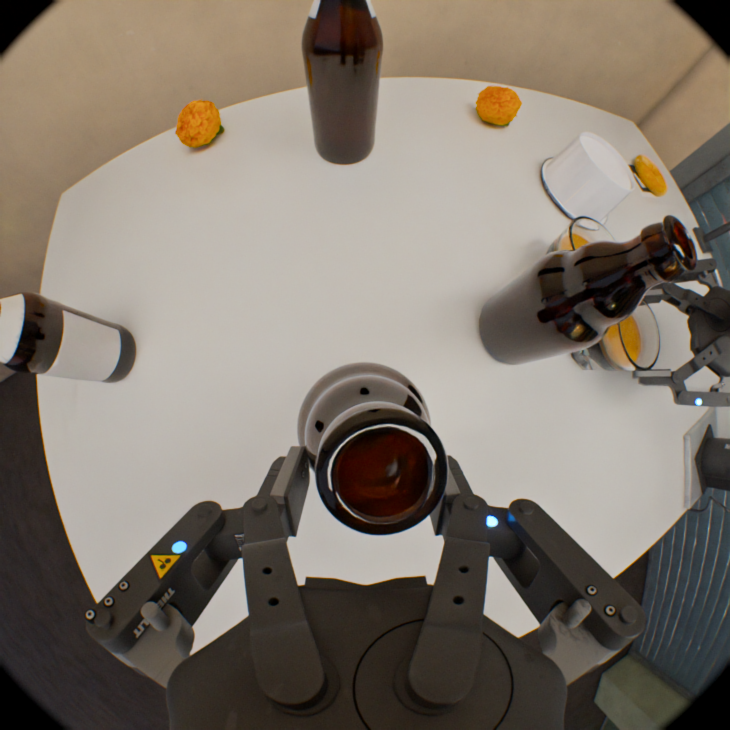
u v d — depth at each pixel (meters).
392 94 0.301
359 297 0.256
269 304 0.252
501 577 0.224
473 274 0.264
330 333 0.251
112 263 0.253
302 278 0.256
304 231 0.263
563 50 0.293
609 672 0.744
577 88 0.396
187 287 0.252
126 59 0.189
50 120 0.192
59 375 0.152
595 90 0.387
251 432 0.236
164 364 0.241
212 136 0.260
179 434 0.233
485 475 0.239
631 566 0.917
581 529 0.232
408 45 0.327
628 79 0.312
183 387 0.239
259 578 0.052
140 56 0.199
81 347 0.162
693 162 0.378
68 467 0.218
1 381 0.909
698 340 0.141
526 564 0.073
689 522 0.688
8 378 0.917
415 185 0.276
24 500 0.824
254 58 0.298
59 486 0.212
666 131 0.385
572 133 0.315
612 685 0.633
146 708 0.636
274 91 0.383
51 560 0.786
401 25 0.282
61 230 0.258
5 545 0.733
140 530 0.215
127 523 0.215
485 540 0.067
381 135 0.286
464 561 0.057
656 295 0.174
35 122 0.172
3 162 0.178
